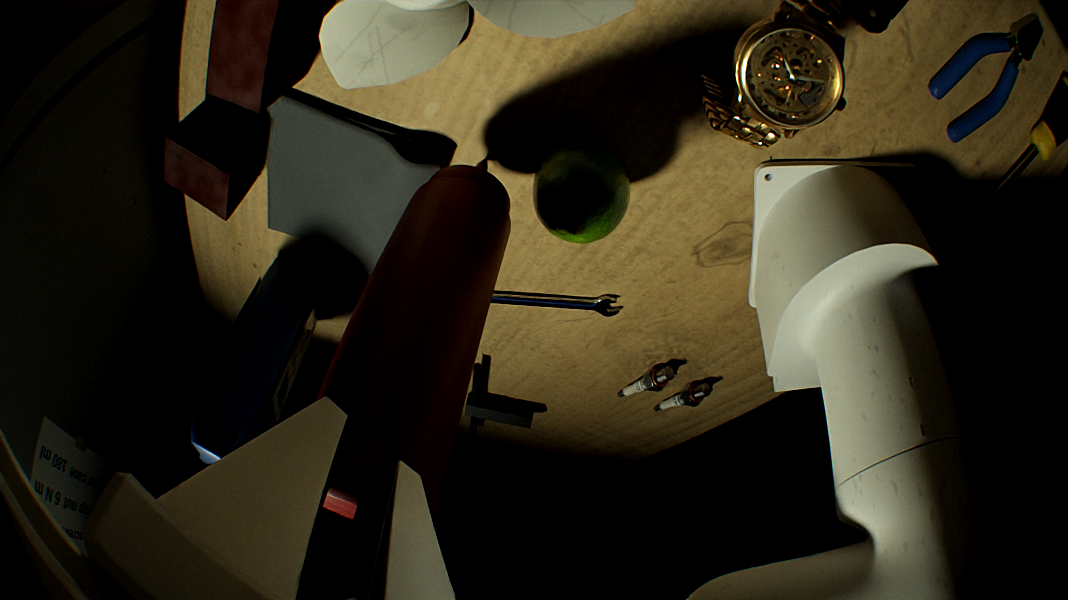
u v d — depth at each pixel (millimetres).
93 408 244
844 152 212
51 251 143
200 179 230
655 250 303
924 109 167
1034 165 141
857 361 173
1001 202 184
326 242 329
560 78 217
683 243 294
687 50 191
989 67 117
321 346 483
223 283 417
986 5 83
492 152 260
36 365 134
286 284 347
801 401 2156
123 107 181
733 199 259
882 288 179
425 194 201
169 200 330
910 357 150
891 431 140
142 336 351
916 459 123
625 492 2343
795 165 223
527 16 153
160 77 213
